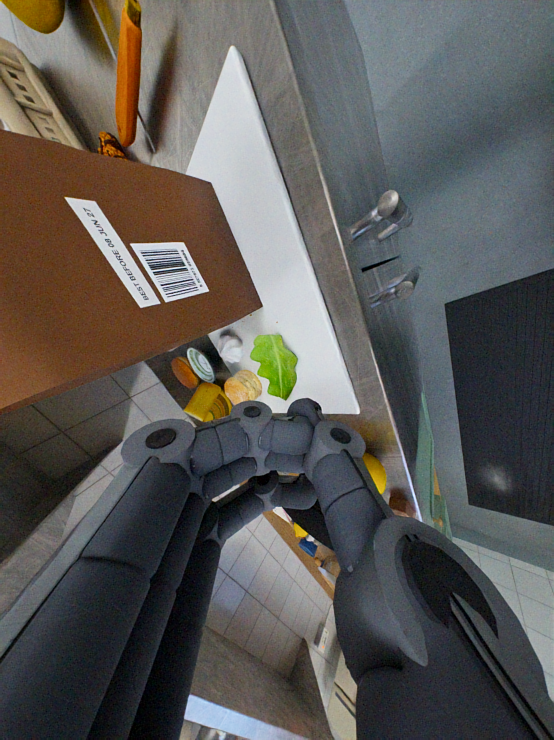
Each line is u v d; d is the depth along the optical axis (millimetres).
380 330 316
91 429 466
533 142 508
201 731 447
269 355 286
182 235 165
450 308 787
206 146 177
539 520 1080
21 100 229
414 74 549
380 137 645
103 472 475
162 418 581
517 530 1200
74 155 120
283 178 167
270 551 843
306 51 197
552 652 925
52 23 183
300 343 245
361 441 61
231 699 428
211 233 187
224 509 72
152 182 150
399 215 232
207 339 392
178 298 163
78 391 456
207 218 184
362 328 201
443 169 611
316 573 1042
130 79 174
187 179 171
